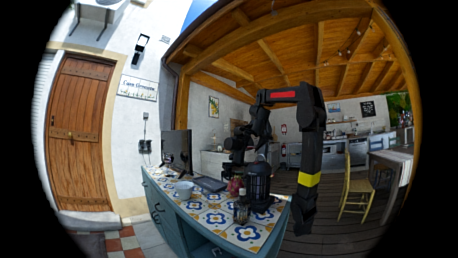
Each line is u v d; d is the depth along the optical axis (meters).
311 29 0.950
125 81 1.058
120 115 1.017
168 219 0.451
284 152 3.403
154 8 1.223
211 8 0.750
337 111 2.489
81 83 0.583
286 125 3.609
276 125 3.843
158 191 0.527
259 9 0.791
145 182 0.798
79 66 0.509
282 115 3.732
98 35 0.598
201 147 1.994
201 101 2.101
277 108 4.022
